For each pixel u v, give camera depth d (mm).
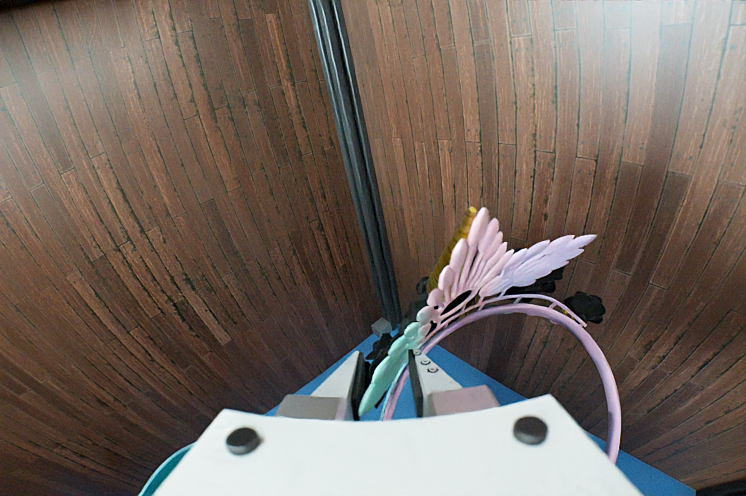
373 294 461
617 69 103
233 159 248
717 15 51
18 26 78
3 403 107
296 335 368
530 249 97
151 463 232
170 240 223
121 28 132
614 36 94
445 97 214
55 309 146
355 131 307
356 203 367
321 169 324
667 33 72
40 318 135
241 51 214
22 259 120
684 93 79
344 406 54
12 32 76
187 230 233
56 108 117
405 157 293
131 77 154
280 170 288
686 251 108
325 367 430
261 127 257
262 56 230
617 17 87
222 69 209
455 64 189
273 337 341
